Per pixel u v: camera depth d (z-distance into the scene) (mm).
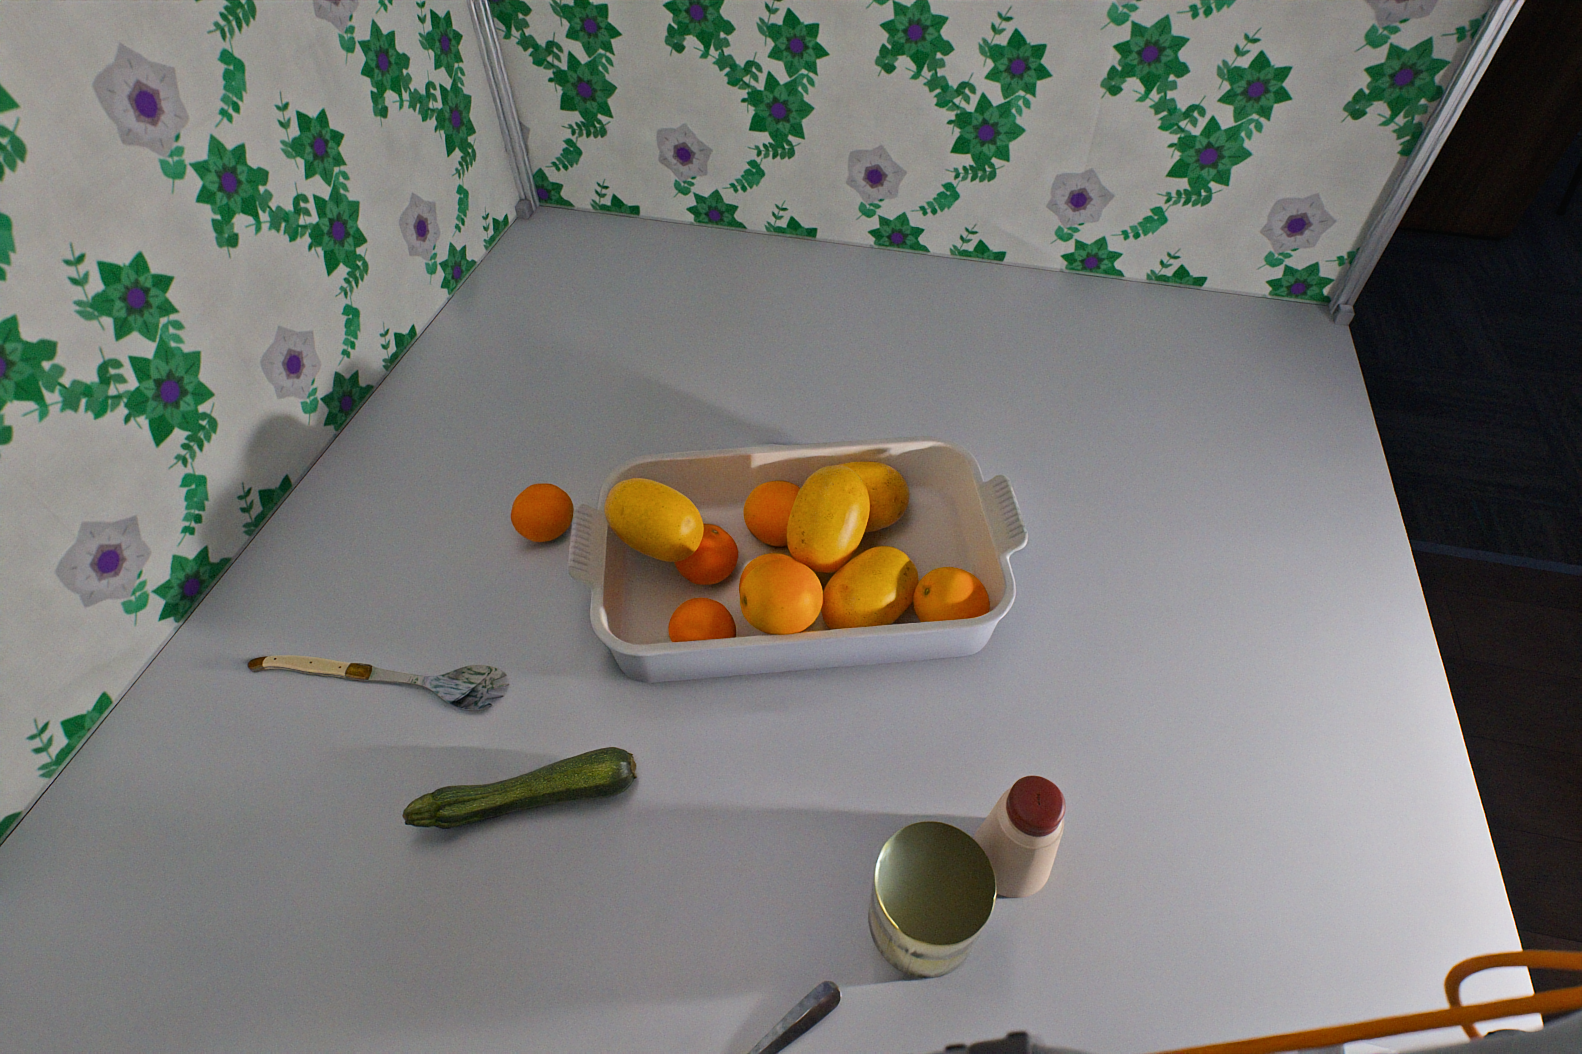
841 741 742
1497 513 2039
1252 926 647
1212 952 635
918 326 1109
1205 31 940
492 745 739
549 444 971
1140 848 684
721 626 748
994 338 1094
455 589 843
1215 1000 615
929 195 1148
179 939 640
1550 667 1772
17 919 648
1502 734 1677
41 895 659
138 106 692
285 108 832
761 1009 611
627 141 1186
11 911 652
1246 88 972
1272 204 1059
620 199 1257
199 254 768
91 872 670
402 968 627
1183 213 1091
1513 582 1910
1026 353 1075
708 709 761
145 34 687
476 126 1138
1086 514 906
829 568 785
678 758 731
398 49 970
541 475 941
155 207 720
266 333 856
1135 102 1008
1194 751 736
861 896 660
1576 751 1654
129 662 769
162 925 646
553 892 661
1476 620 1846
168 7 702
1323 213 1054
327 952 634
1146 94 999
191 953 633
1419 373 2361
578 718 755
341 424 983
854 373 1050
